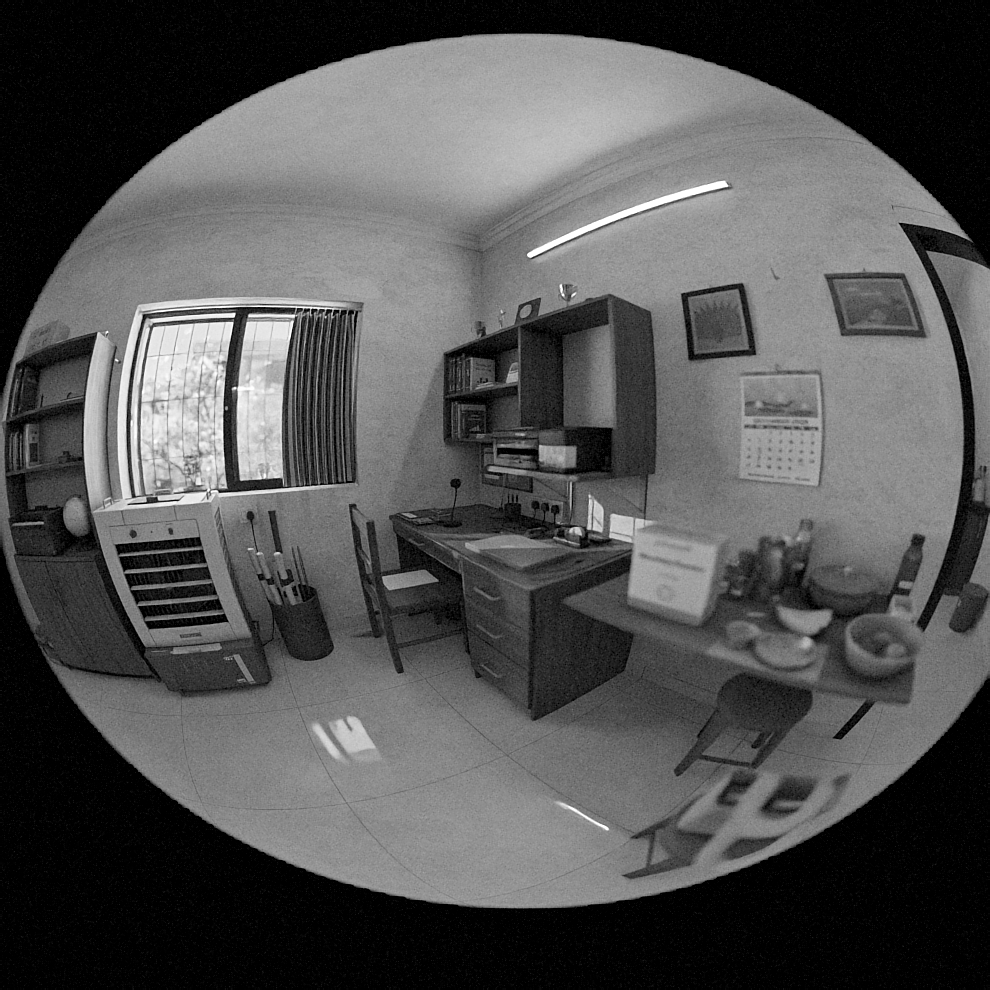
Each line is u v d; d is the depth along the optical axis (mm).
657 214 1025
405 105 507
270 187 863
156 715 476
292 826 257
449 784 675
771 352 866
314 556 1609
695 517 1143
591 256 1331
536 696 1034
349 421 1714
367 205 1311
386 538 1855
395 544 1891
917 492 546
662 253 1070
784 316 801
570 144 879
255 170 660
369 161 896
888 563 609
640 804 540
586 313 1208
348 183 1050
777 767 529
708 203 843
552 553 1192
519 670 1045
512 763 805
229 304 1185
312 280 1397
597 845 361
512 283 1773
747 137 511
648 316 1162
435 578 1615
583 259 1369
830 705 633
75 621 419
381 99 425
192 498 1000
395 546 1891
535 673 1010
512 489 1936
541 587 966
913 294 418
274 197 969
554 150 936
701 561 675
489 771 758
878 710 550
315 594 1491
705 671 1080
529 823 494
